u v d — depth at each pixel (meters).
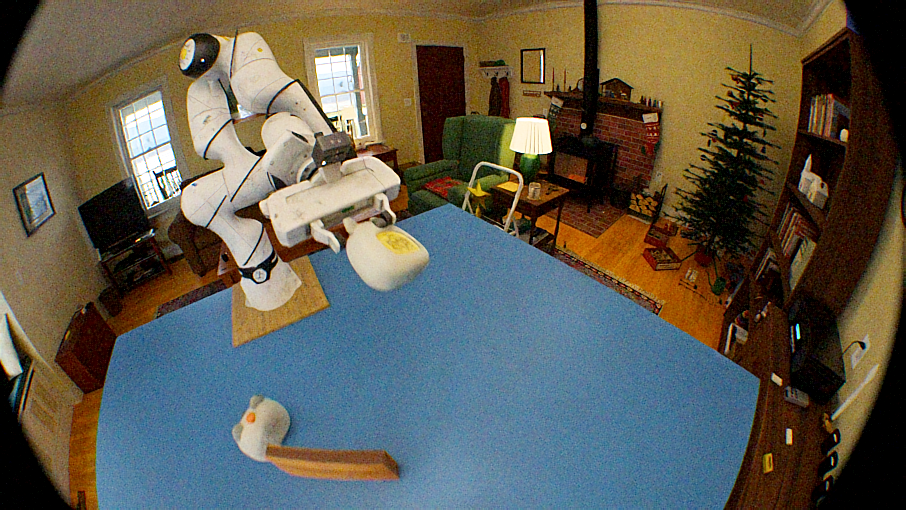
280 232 0.292
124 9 0.538
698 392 0.347
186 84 1.944
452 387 0.473
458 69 4.086
